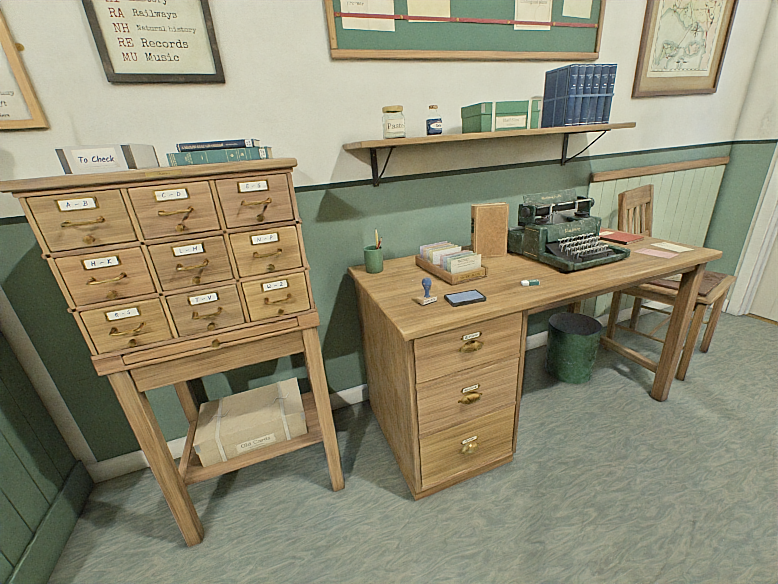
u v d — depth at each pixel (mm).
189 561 1103
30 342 1179
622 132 1780
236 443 1188
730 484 1209
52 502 1179
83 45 985
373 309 1251
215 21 1069
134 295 828
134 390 913
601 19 1502
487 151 1545
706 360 1849
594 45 1543
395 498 1251
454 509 1198
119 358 863
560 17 1444
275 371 1539
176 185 783
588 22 1496
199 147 889
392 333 1079
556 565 1020
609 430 1464
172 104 1100
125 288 816
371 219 1460
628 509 1155
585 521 1130
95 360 847
